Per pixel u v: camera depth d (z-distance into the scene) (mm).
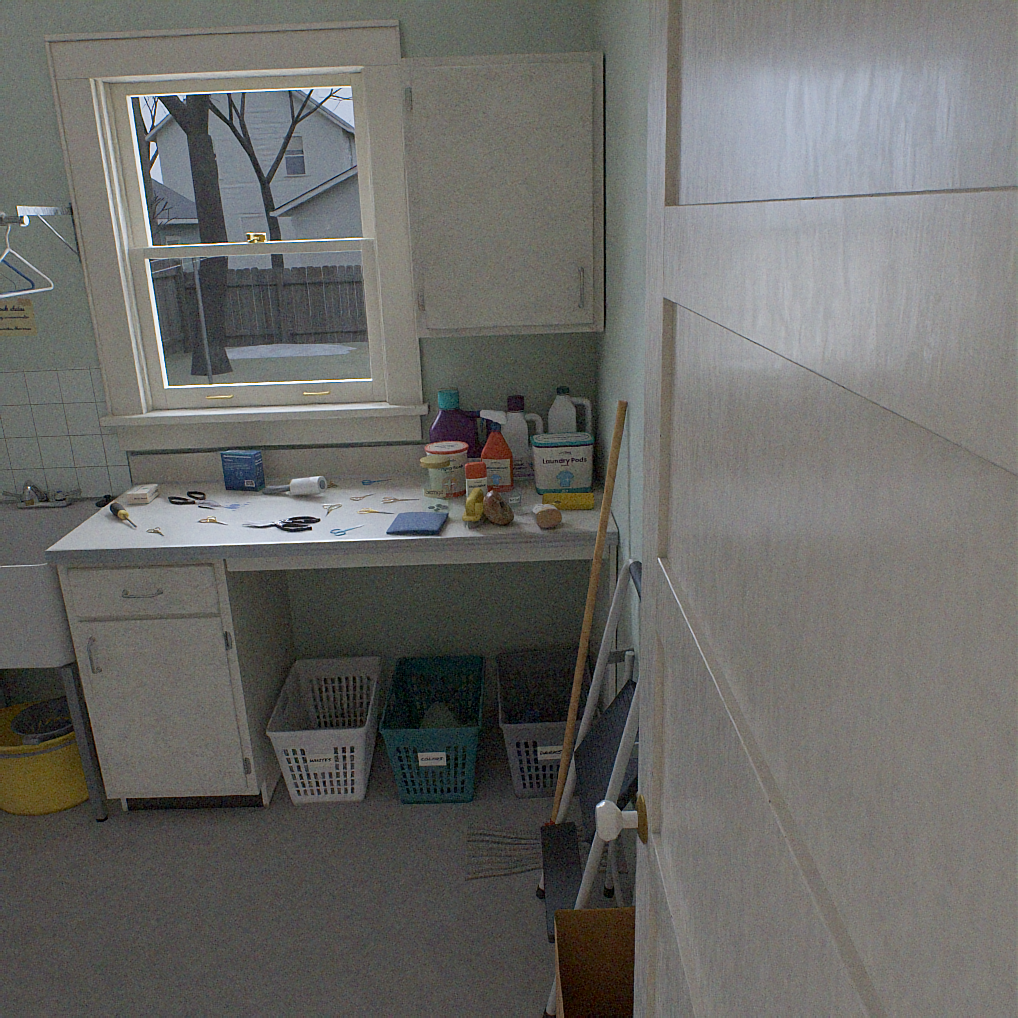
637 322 1904
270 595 2854
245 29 2494
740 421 661
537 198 2373
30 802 2706
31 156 2622
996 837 320
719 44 678
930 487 364
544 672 3060
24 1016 2021
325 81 2650
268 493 2770
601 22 2340
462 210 2381
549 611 3119
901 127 377
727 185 672
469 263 2425
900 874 404
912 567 383
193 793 2638
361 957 2166
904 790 397
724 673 739
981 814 331
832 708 487
